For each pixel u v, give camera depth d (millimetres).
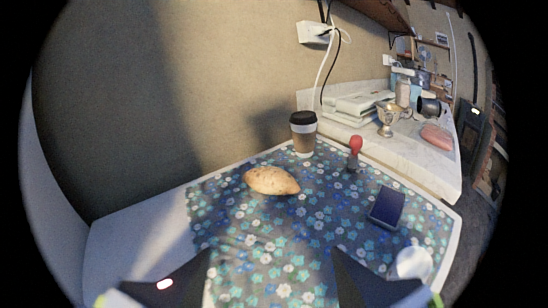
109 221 241
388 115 303
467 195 496
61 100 139
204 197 309
